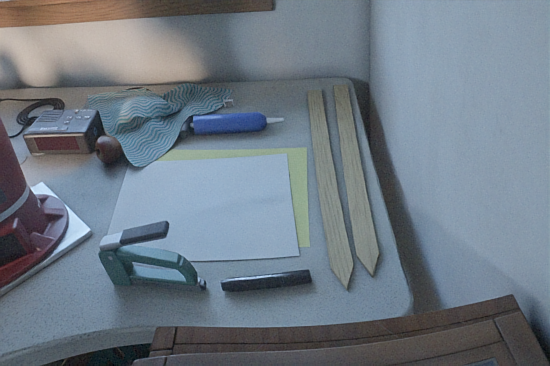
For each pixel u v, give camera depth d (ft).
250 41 3.726
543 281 1.064
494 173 1.390
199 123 2.914
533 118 1.132
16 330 1.411
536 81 1.112
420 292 2.555
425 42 2.137
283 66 3.894
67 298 1.532
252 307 1.734
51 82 3.261
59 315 1.465
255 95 3.566
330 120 3.330
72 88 3.253
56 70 3.241
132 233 1.568
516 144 1.233
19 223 1.616
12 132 2.545
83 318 1.464
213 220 2.220
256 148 2.919
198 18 3.520
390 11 2.961
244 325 1.624
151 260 1.608
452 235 1.851
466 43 1.596
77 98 3.121
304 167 2.785
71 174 2.275
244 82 3.748
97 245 1.827
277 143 3.000
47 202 1.940
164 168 2.551
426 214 2.287
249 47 3.743
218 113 3.260
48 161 2.334
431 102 2.084
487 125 1.437
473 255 1.597
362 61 4.078
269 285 1.834
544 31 1.063
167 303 1.625
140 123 2.926
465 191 1.668
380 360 0.853
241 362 0.787
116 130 2.789
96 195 2.166
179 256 1.689
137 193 2.271
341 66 4.042
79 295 1.552
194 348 0.841
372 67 3.897
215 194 2.421
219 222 2.215
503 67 1.302
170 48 3.538
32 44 3.081
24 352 1.356
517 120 1.224
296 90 3.701
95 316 1.479
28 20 2.960
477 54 1.498
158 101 3.078
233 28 3.641
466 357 0.872
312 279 1.966
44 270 1.636
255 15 3.654
